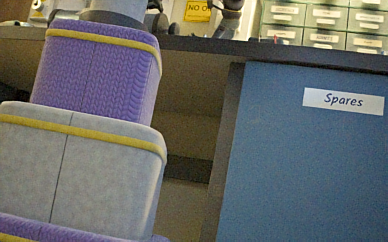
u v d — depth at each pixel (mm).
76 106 730
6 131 686
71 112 692
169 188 1744
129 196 675
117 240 632
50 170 674
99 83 737
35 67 1504
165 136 1790
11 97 1897
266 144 1016
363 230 929
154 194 754
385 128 960
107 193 671
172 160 1701
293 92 1025
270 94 1037
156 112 1820
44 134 683
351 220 939
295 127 1008
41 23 1802
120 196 672
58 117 687
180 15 1884
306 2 1582
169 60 1193
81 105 730
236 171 1019
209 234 1042
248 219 991
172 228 1709
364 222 932
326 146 983
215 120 1756
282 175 993
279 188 989
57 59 743
